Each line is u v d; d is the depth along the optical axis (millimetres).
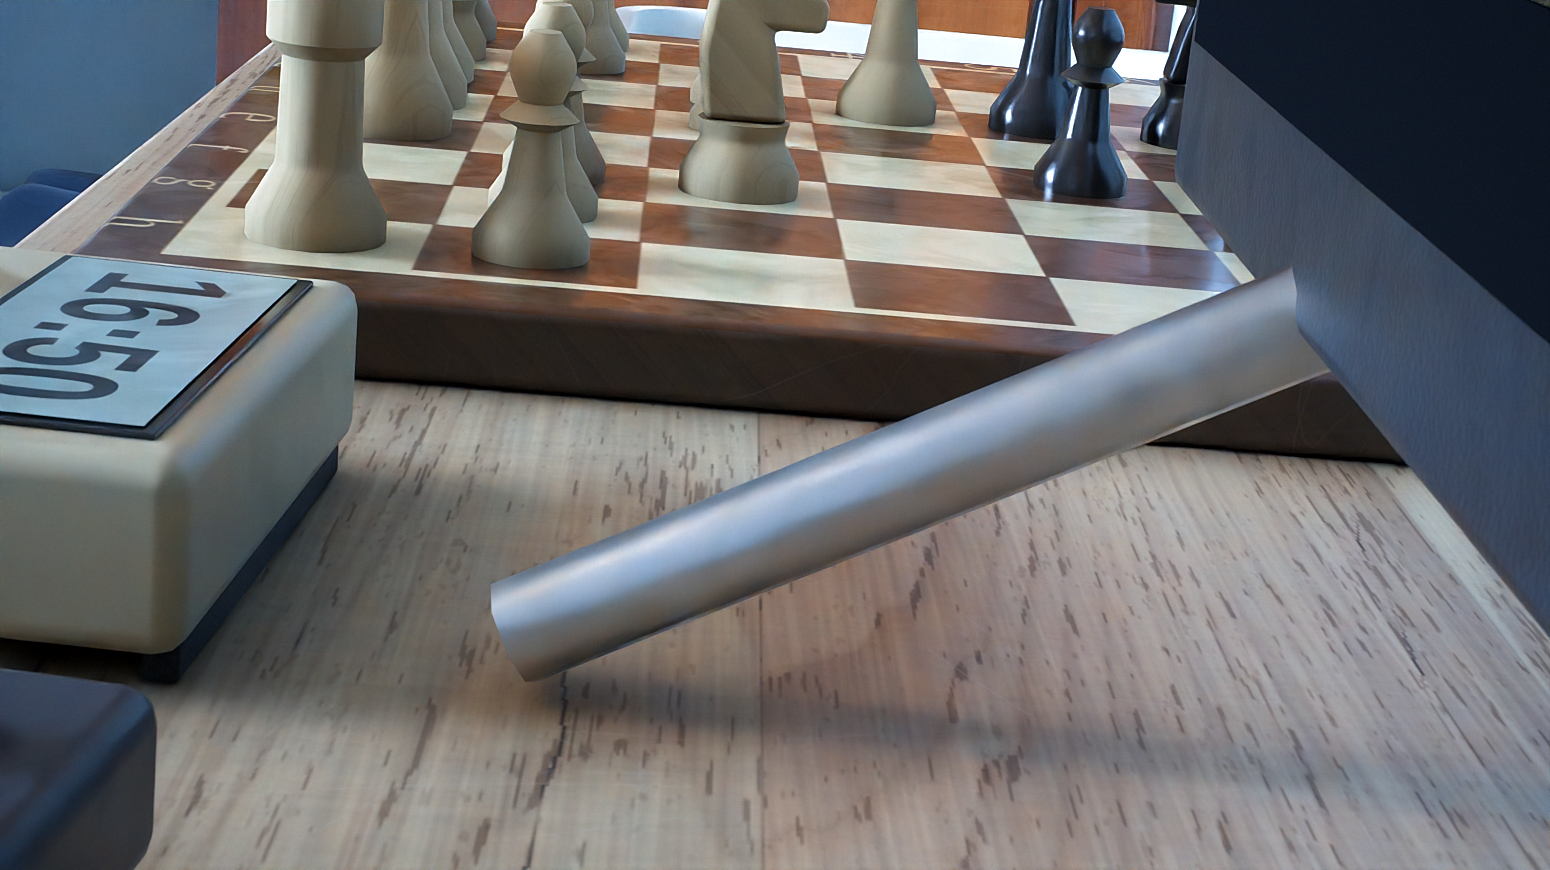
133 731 258
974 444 320
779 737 329
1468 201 244
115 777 252
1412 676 372
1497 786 336
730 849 297
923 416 325
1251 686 362
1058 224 579
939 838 305
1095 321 493
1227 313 316
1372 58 285
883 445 323
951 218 574
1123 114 741
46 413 324
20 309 369
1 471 315
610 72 725
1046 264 538
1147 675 362
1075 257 547
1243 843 311
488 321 464
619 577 327
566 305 466
